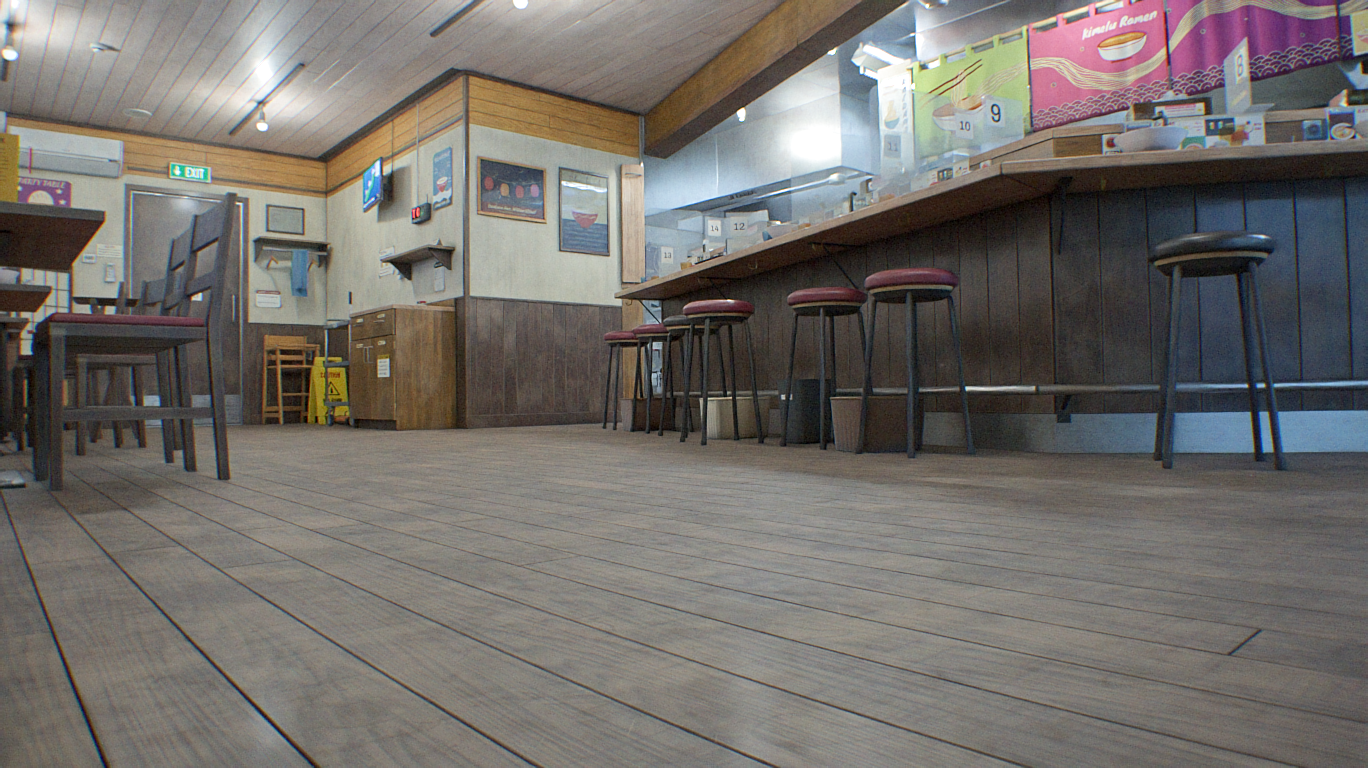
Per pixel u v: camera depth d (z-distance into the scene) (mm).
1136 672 630
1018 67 4749
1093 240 2768
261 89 6133
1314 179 2580
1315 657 643
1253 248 2114
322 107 6574
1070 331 2785
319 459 3061
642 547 1214
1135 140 2485
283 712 578
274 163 7725
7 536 1330
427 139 6366
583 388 6520
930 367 3365
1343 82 4414
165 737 530
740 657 698
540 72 5992
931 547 1170
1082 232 2777
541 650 725
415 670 672
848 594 909
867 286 2879
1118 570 988
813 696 603
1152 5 4192
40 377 2309
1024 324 2916
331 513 1607
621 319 6776
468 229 5902
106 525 1457
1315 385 2438
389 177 6867
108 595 925
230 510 1658
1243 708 548
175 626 827
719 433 4033
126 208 6910
